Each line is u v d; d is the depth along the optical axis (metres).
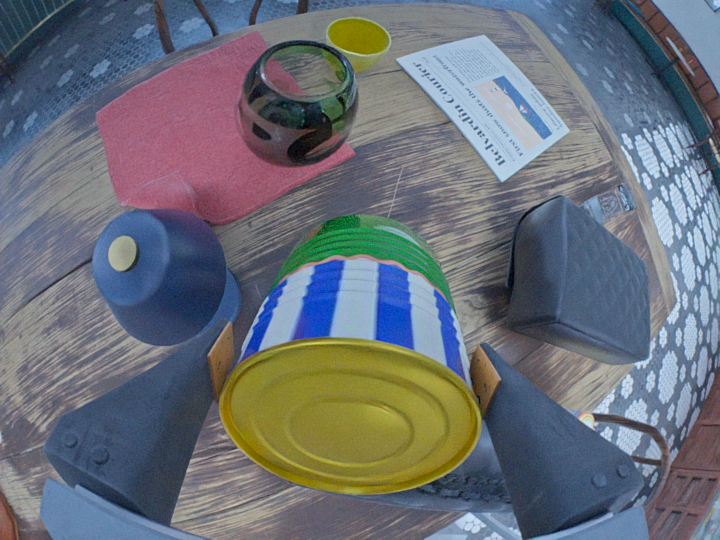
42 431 0.310
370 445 0.106
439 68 0.542
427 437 0.103
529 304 0.385
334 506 0.398
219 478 0.375
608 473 0.056
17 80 0.958
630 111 1.940
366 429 0.102
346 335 0.085
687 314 1.723
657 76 2.538
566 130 0.589
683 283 1.751
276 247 0.440
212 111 0.450
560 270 0.363
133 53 1.192
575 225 0.388
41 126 1.024
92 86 1.121
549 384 0.491
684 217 1.911
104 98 0.415
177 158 0.429
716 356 1.877
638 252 0.594
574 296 0.355
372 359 0.086
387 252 0.125
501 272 0.501
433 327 0.100
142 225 0.187
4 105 0.921
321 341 0.082
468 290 0.484
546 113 0.584
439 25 0.578
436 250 0.484
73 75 1.097
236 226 0.434
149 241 0.186
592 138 0.619
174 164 0.427
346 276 0.109
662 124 2.137
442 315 0.109
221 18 1.317
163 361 0.083
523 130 0.557
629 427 0.611
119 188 0.403
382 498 0.251
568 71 0.656
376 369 0.088
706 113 2.133
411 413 0.097
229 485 0.375
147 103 0.430
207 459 0.376
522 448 0.078
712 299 1.930
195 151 0.436
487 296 0.489
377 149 0.492
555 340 0.415
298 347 0.083
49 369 0.337
